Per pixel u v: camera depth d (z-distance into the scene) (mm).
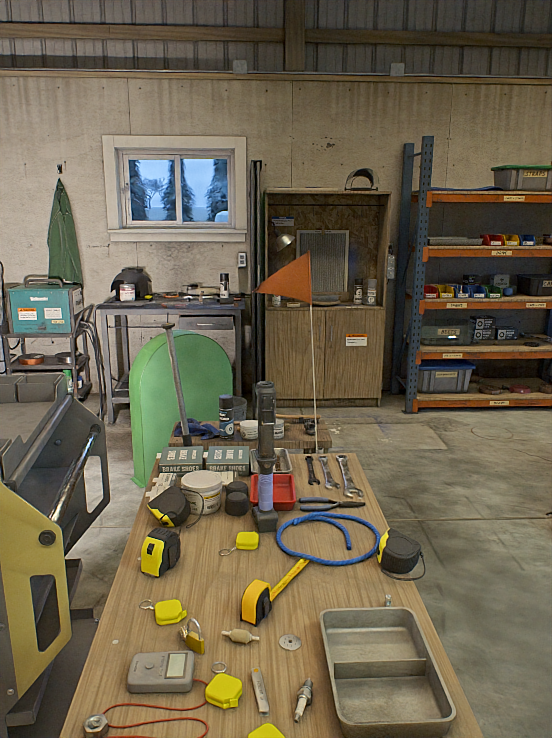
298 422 2951
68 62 4552
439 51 4666
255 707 898
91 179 4602
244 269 4841
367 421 4446
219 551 1303
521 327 5088
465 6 4608
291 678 954
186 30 4504
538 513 3113
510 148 4702
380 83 4530
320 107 4552
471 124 4640
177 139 4543
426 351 4504
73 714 884
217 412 3562
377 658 996
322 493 1575
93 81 4424
